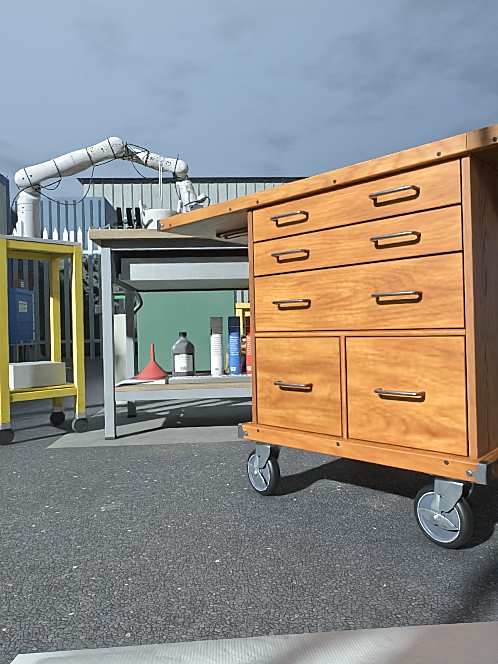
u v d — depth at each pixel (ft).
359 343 3.610
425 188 3.252
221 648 1.514
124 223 7.753
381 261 3.536
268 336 4.218
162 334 13.173
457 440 3.131
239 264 7.180
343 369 3.704
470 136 3.000
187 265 7.134
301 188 3.892
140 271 7.092
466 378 3.099
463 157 3.078
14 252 7.596
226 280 7.402
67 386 7.252
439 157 3.135
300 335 3.980
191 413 8.818
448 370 3.164
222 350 8.196
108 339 6.833
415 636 1.534
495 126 2.902
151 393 6.880
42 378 7.126
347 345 3.681
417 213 3.294
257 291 4.304
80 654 1.525
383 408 3.484
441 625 1.615
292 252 3.907
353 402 3.652
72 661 1.478
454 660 1.370
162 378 7.884
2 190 21.205
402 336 3.385
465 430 3.095
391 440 3.445
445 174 3.160
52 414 7.951
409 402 3.350
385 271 3.459
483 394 3.144
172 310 13.193
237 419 8.121
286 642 1.534
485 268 3.219
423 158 3.205
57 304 8.014
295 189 3.933
